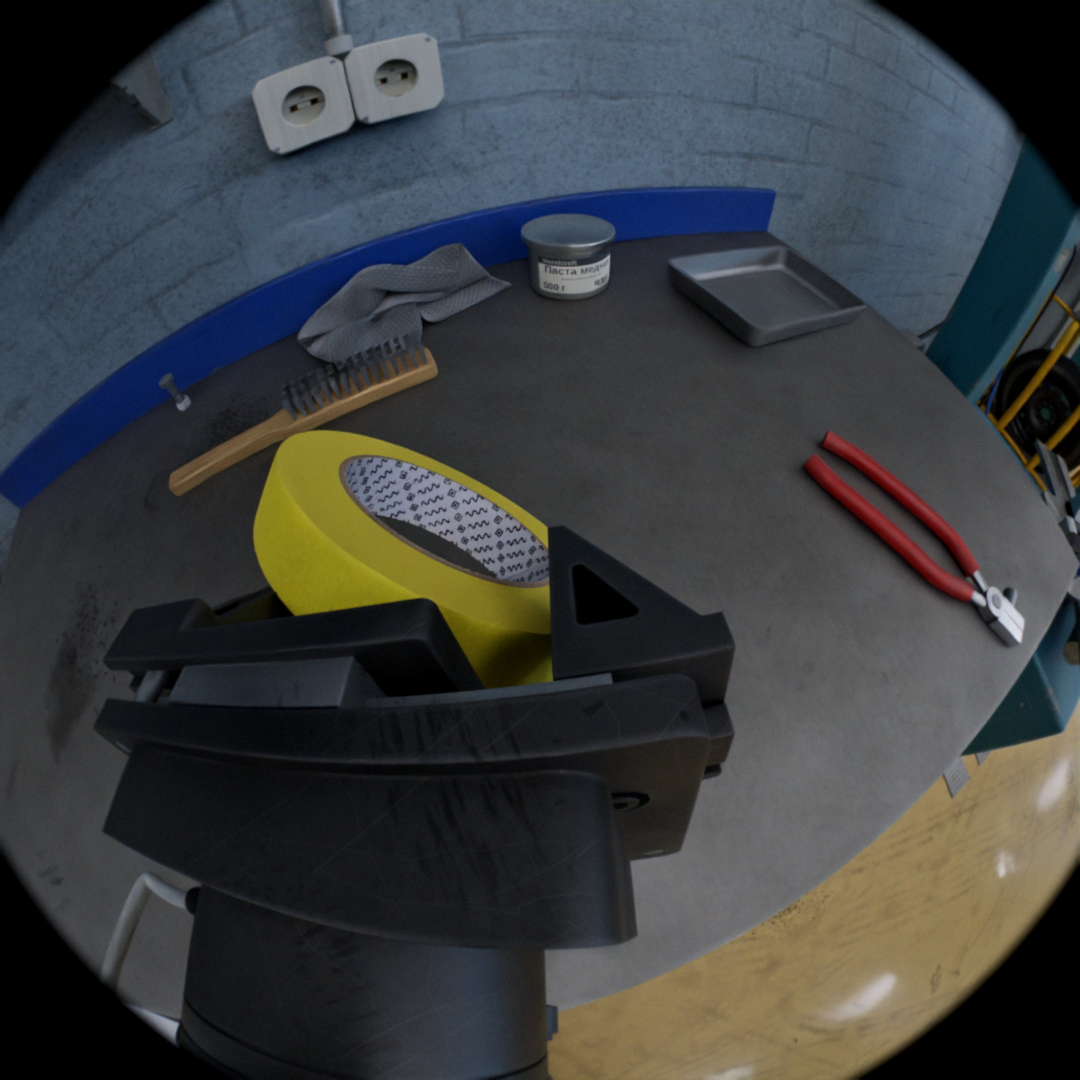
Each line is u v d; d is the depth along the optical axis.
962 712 0.190
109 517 0.309
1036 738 0.423
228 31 0.128
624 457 0.300
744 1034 0.525
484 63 0.261
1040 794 0.649
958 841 0.681
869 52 0.243
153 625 0.068
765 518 0.271
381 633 0.054
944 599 0.231
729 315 0.356
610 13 0.229
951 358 0.595
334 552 0.088
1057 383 0.961
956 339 0.564
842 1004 0.507
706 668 0.073
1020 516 0.258
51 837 0.148
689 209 0.456
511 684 0.108
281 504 0.095
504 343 0.371
